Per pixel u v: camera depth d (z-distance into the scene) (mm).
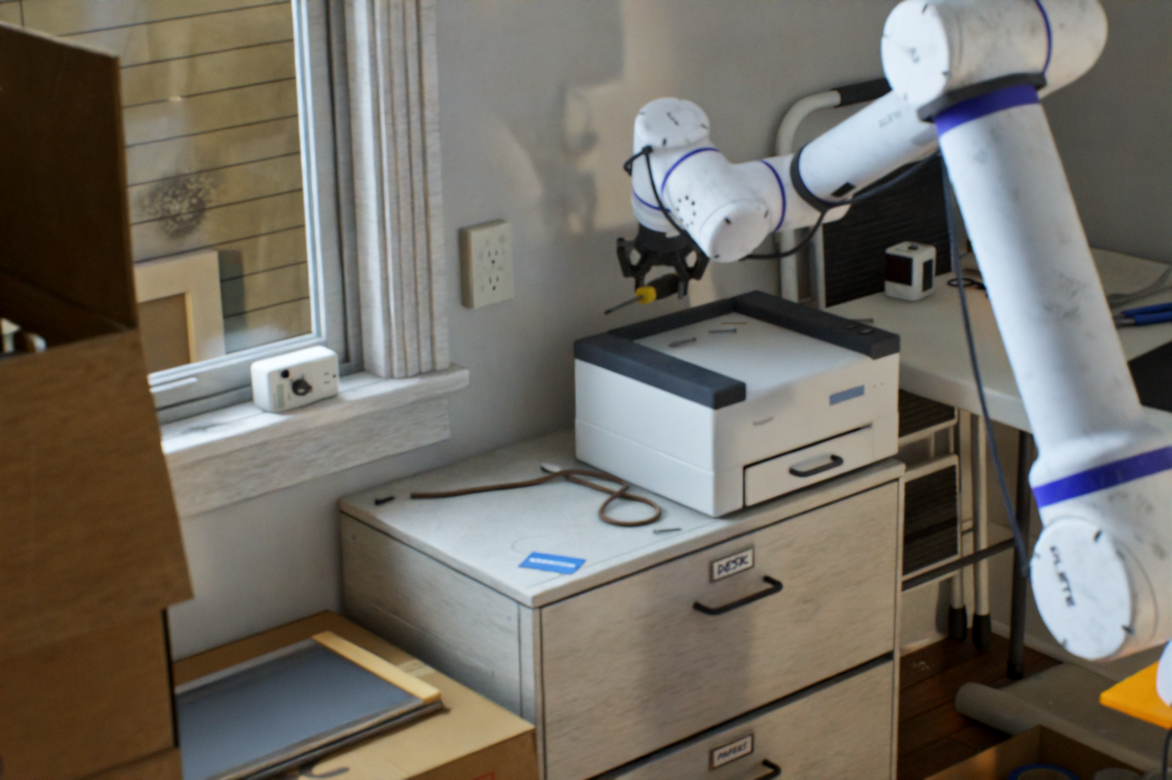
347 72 3155
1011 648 4008
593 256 3456
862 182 2989
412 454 3329
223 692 2986
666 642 3085
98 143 2155
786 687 3265
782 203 3070
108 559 2150
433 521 3141
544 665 2952
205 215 3091
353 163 3199
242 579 3192
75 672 2225
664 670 3096
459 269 3300
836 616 3296
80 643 2221
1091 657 2474
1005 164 2505
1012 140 2506
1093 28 2598
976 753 3774
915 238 3824
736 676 3192
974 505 4060
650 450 3197
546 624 2936
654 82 3447
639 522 3107
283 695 2971
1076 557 2463
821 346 3292
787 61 3613
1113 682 3985
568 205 3400
